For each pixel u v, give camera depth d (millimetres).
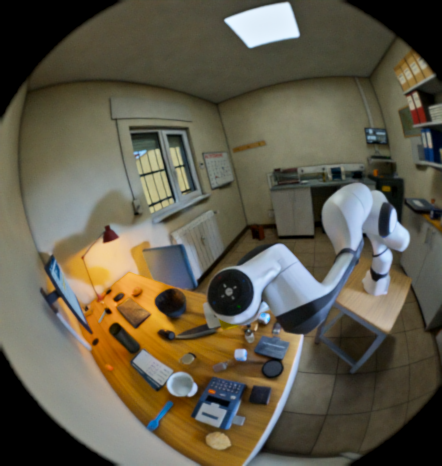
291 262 261
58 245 709
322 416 403
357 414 281
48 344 146
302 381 722
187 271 1110
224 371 412
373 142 1638
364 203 299
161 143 1685
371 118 1481
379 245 552
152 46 596
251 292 210
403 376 290
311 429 339
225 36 707
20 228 289
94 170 967
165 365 448
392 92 737
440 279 411
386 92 871
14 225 215
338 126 1893
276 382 336
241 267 238
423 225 721
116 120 1045
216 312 215
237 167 3075
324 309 205
